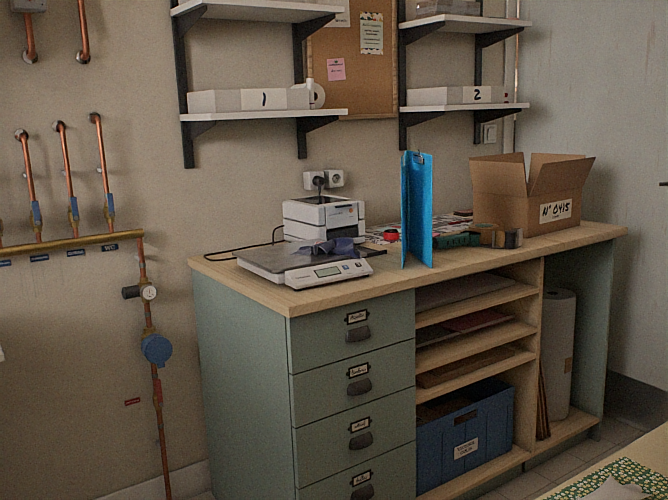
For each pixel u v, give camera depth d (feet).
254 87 6.674
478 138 8.698
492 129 8.811
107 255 6.094
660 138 7.275
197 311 6.510
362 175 7.708
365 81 7.440
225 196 6.704
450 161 8.528
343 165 7.518
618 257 7.996
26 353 5.819
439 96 7.282
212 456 6.870
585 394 7.944
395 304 5.376
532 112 8.822
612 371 8.329
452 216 8.185
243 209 6.855
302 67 6.913
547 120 8.621
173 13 5.908
